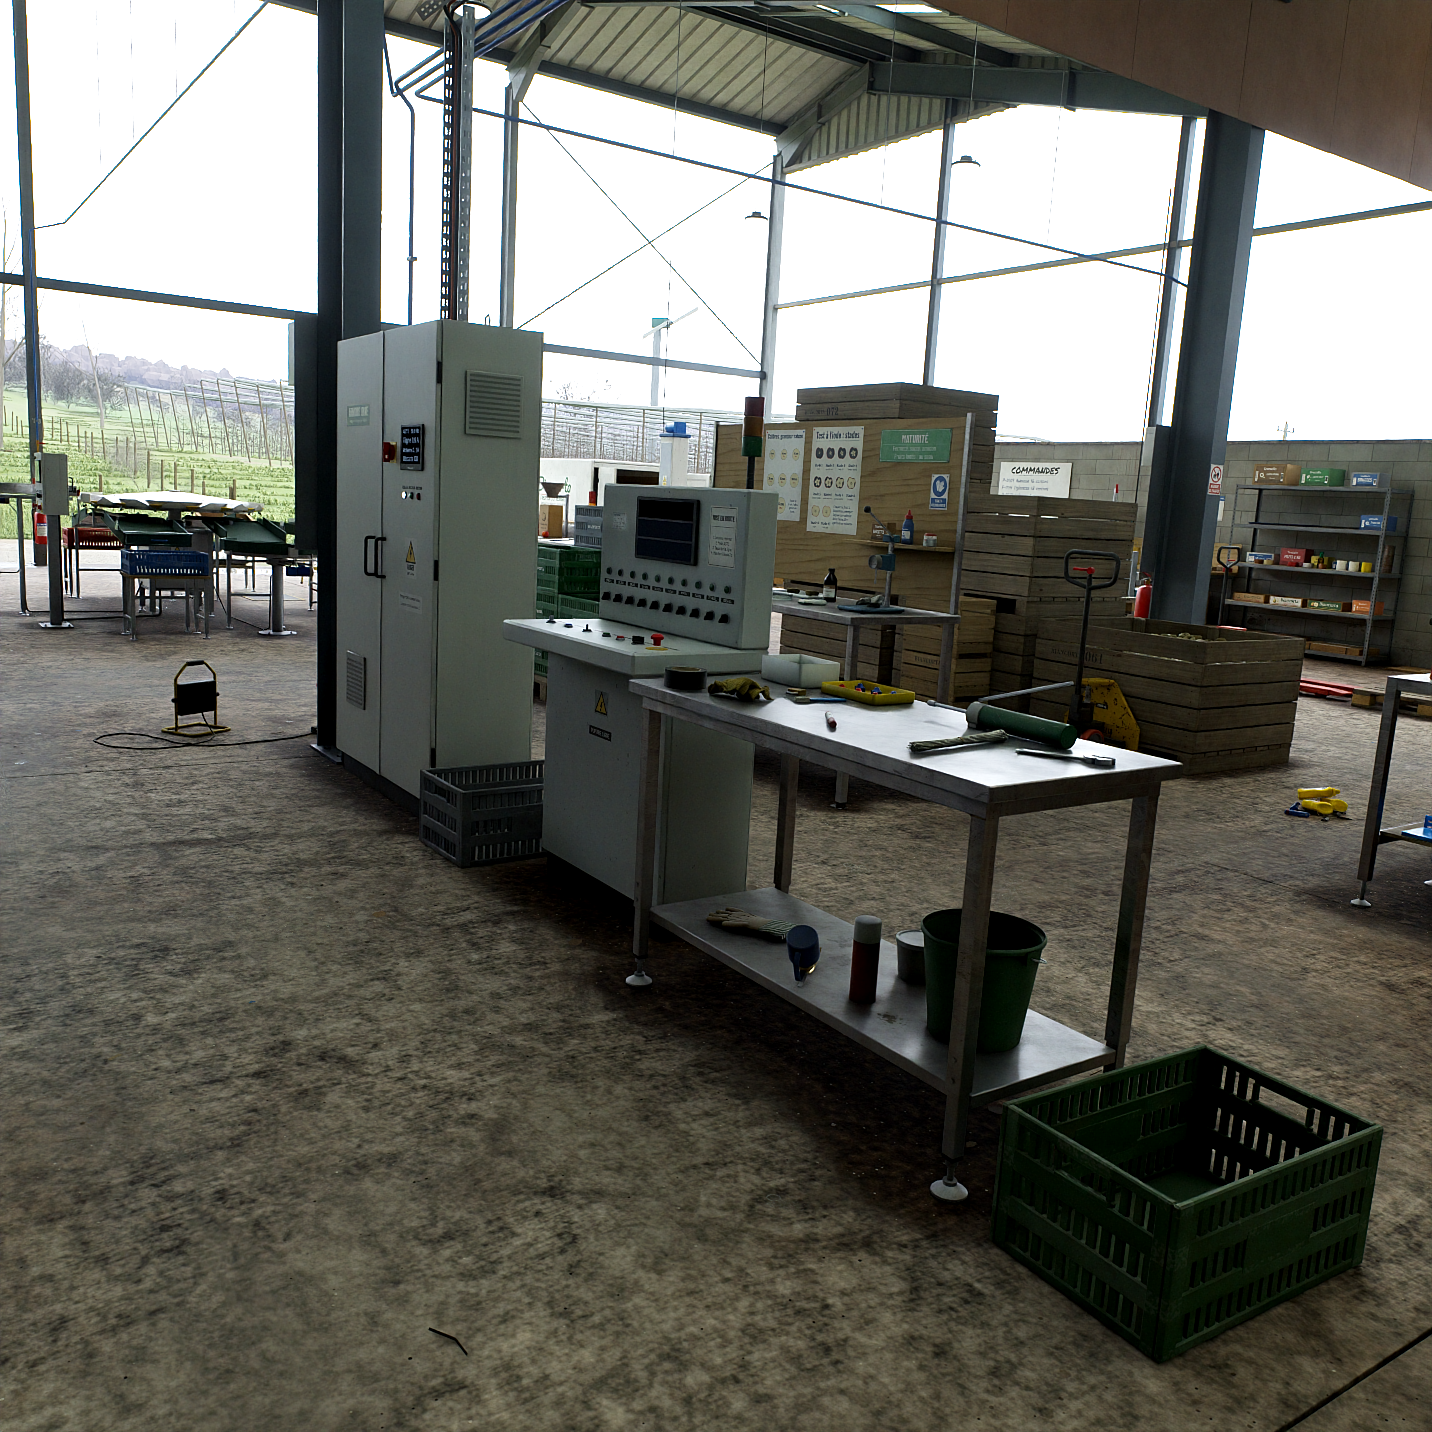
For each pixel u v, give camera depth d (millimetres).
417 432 4863
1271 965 4003
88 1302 2075
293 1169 2507
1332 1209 2291
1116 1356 2085
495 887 4342
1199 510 9762
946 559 5975
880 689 3391
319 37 5818
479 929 3922
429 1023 3219
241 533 11312
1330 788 6235
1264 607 14222
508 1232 2336
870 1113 2874
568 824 4326
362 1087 2861
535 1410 1888
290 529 12215
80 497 11453
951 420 5900
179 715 7053
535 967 3637
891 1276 2268
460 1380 1943
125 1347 1974
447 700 4956
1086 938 4161
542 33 18255
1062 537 8131
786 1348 2059
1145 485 16101
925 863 4938
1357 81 9731
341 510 5707
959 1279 2271
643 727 3430
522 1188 2485
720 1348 2050
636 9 18469
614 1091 2910
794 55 20054
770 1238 2364
